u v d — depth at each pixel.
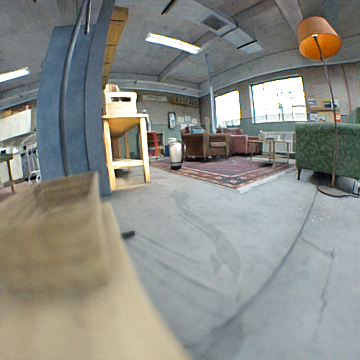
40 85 0.601
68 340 0.053
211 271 0.359
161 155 4.944
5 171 1.958
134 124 1.621
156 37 1.840
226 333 0.168
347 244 0.250
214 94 4.925
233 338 0.151
